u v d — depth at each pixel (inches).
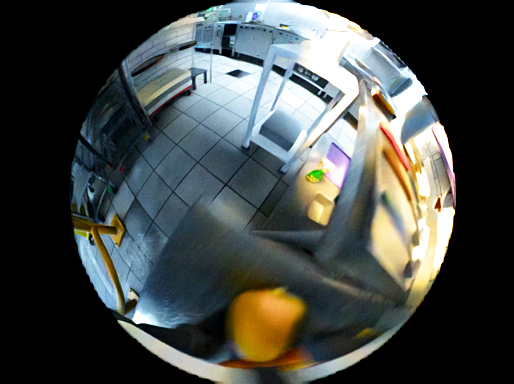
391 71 22.96
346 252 4.65
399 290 5.23
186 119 42.32
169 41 15.04
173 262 3.29
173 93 36.28
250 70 58.81
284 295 3.77
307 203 32.62
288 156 36.80
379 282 4.76
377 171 5.73
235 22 28.25
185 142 40.23
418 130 5.19
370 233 4.13
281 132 33.52
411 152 11.72
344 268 4.49
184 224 3.69
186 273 3.31
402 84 23.59
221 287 3.45
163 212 33.76
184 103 43.91
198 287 3.27
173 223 33.89
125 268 23.79
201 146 41.18
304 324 2.02
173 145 39.02
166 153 37.84
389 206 3.94
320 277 4.20
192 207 3.89
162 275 3.04
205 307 3.10
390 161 5.16
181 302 2.93
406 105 23.98
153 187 34.43
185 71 32.51
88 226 10.09
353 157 7.79
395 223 4.14
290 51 11.29
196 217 3.83
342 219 5.47
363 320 3.91
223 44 52.41
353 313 3.97
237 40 44.78
